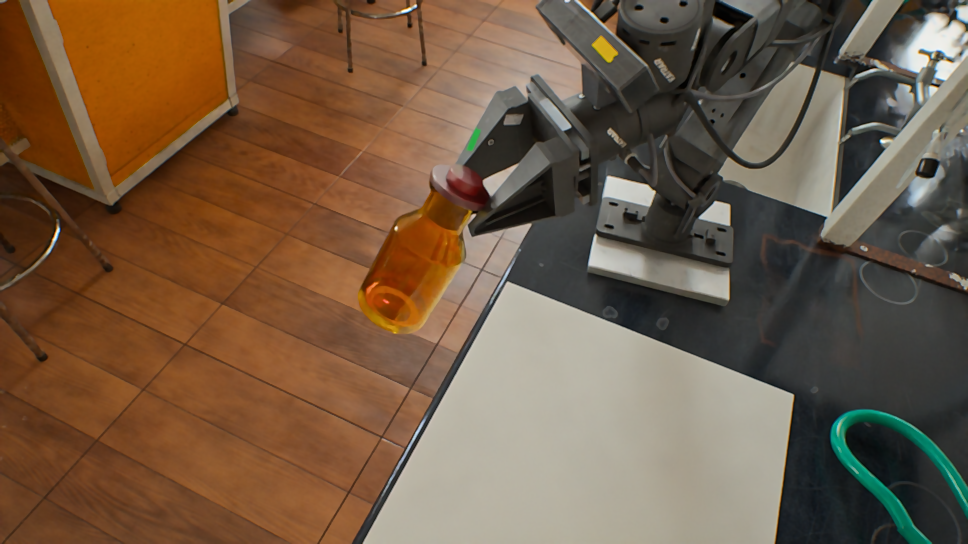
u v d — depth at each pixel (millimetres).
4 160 1718
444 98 2393
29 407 1476
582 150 465
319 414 1526
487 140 513
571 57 2653
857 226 849
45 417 1464
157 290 1720
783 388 736
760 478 661
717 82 551
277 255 1834
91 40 1496
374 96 2368
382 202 2008
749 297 822
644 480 649
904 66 1242
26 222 1837
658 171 750
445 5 2849
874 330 803
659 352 754
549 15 468
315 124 2232
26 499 1344
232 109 2211
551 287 806
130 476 1394
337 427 1508
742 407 714
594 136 491
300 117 2251
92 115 1620
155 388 1534
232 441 1464
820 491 658
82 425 1459
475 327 759
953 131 711
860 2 1410
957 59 1279
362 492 1413
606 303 796
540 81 509
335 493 1407
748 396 724
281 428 1495
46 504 1341
